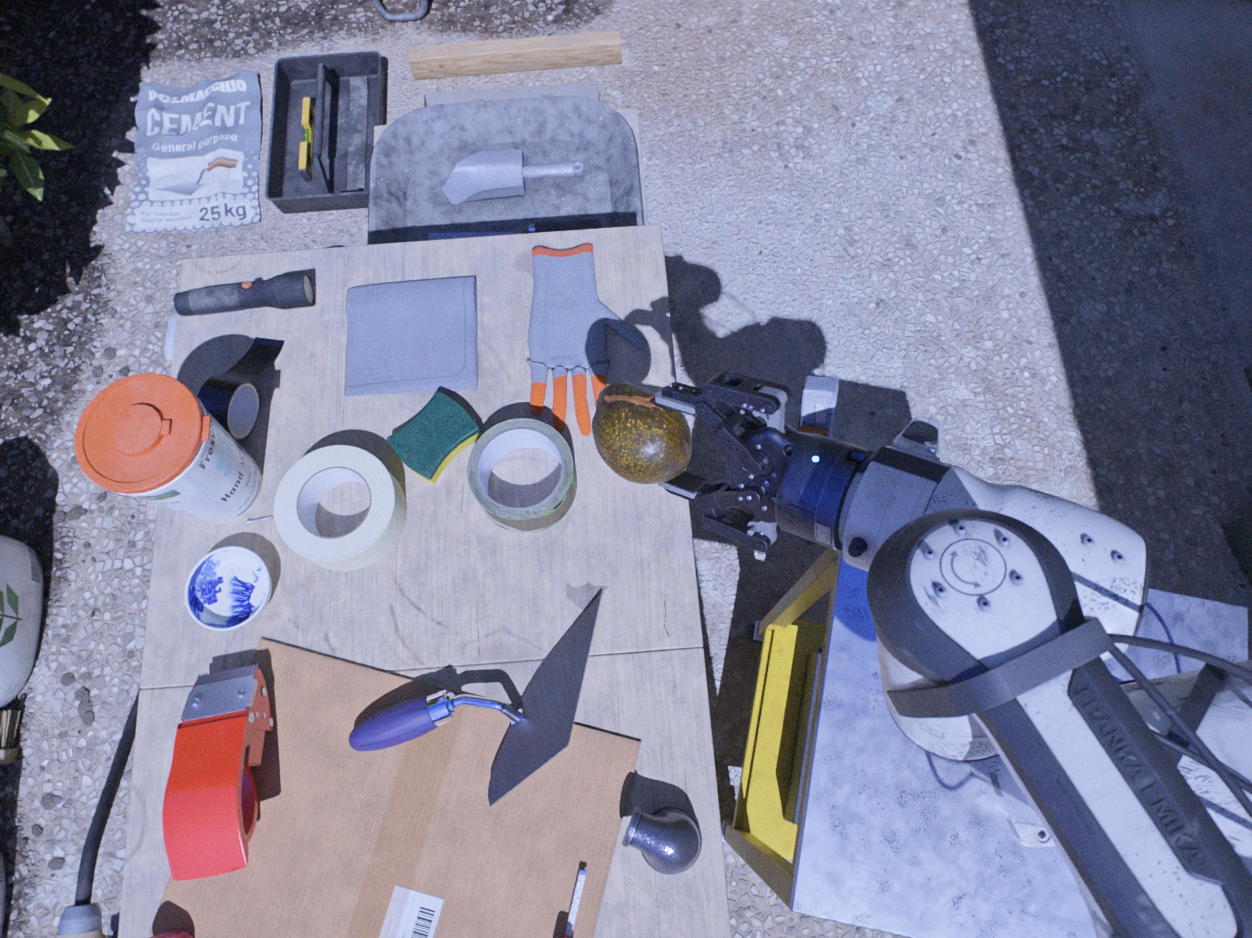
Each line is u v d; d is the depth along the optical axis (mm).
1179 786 363
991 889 854
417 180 1557
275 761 865
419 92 2178
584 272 1028
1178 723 374
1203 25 2240
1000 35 2229
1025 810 828
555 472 965
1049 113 2151
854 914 848
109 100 2178
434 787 857
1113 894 352
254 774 862
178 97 2165
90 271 2021
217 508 898
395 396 994
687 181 2090
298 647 906
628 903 828
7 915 1592
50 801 1651
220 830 762
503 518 891
